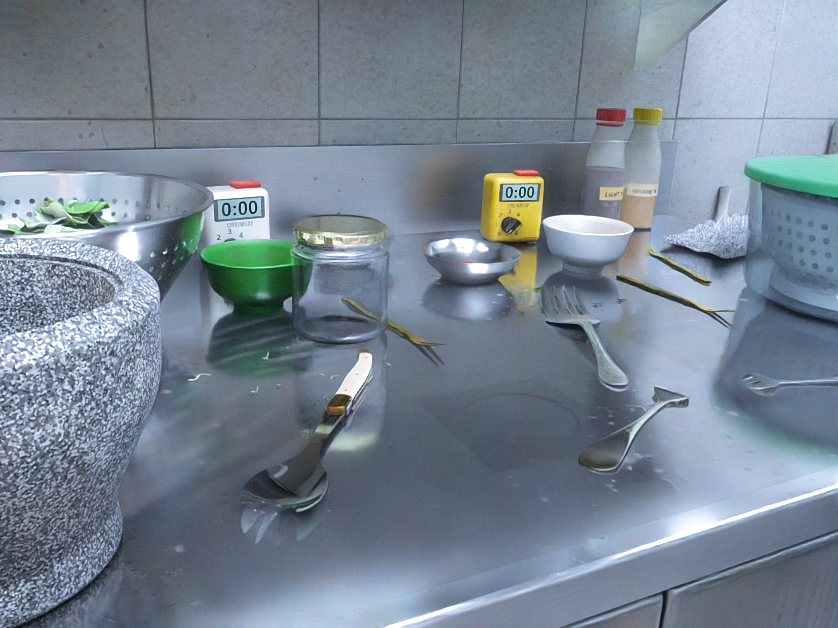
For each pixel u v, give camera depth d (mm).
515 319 720
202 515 402
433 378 583
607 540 396
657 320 734
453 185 1050
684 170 1258
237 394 542
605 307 766
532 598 362
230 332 658
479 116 1057
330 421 496
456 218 1069
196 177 893
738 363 637
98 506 335
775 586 470
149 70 855
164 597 342
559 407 543
